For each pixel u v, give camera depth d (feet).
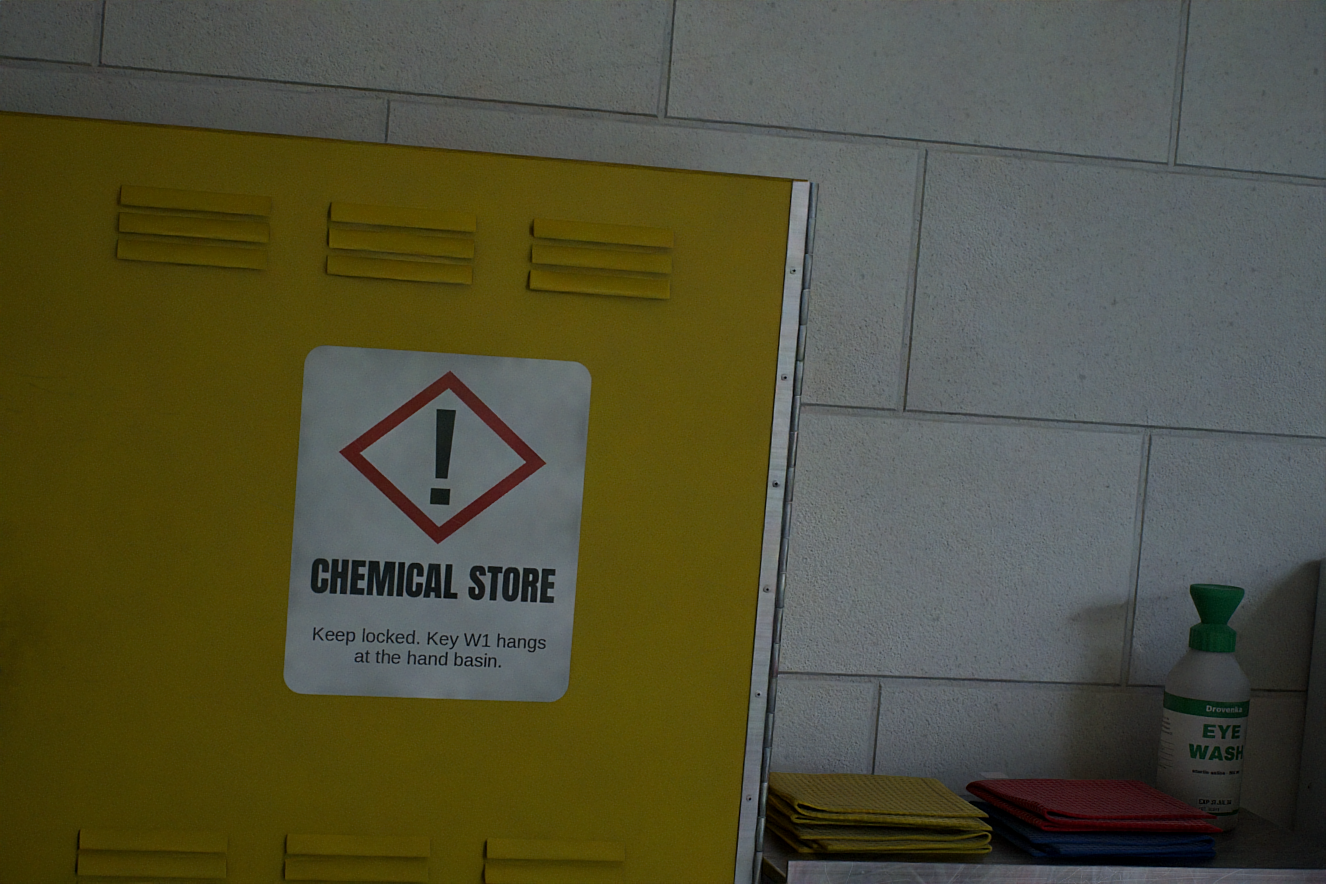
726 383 6.264
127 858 6.008
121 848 5.989
